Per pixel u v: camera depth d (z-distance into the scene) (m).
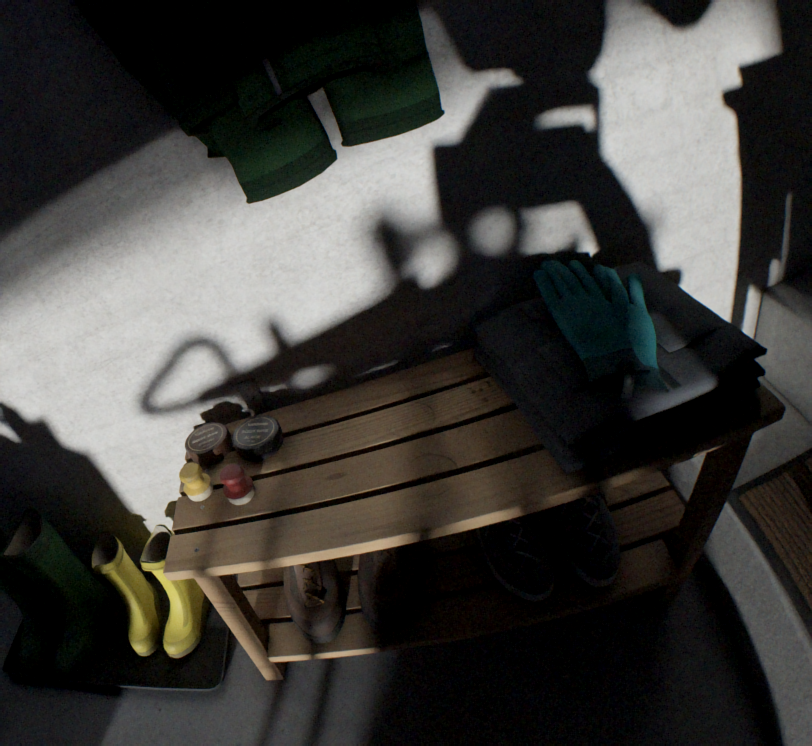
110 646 1.065
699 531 0.254
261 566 0.531
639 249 0.349
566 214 0.390
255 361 0.728
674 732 0.213
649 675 0.296
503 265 0.475
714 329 0.203
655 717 0.251
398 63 0.343
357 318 0.618
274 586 0.805
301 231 0.575
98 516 1.126
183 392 0.816
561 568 0.449
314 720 0.653
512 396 0.432
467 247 0.487
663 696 0.259
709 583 0.280
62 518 1.182
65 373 0.879
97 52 0.513
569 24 0.251
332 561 0.705
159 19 0.404
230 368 0.753
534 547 0.466
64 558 1.079
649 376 0.253
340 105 0.427
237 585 0.650
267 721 0.705
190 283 0.685
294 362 0.703
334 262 0.583
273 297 0.651
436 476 0.452
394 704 0.583
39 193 0.671
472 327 0.547
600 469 0.294
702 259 0.288
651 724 0.250
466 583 0.546
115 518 1.109
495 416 0.439
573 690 0.383
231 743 0.708
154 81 0.487
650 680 0.290
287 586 0.712
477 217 0.458
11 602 1.432
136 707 0.890
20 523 1.103
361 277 0.580
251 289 0.656
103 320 0.779
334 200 0.531
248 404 0.779
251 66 0.380
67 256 0.725
